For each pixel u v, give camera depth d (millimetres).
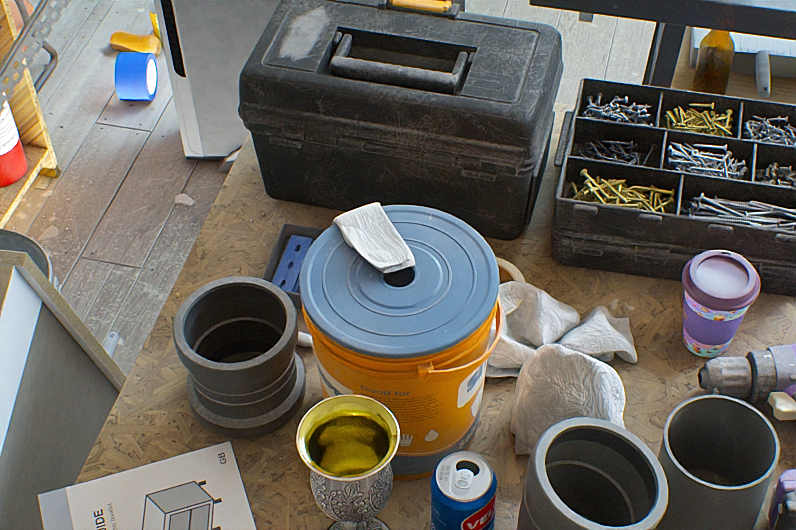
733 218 1452
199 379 1346
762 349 1456
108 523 1319
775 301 1504
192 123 2711
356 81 1468
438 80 1473
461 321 1188
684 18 1877
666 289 1521
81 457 1718
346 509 1159
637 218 1465
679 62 2322
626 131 1568
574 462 1251
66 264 2612
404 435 1277
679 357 1451
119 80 2878
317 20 1548
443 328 1183
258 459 1371
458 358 1197
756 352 1386
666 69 1991
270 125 1511
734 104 1591
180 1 2472
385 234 1260
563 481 1273
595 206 1465
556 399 1302
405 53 1542
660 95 1598
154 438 1393
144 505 1333
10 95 1531
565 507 1137
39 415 1558
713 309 1363
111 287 2566
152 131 2889
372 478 1146
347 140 1500
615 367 1444
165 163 2812
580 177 1543
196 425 1403
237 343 1454
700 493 1199
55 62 3038
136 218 2698
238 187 1657
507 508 1323
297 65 1491
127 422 1408
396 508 1326
